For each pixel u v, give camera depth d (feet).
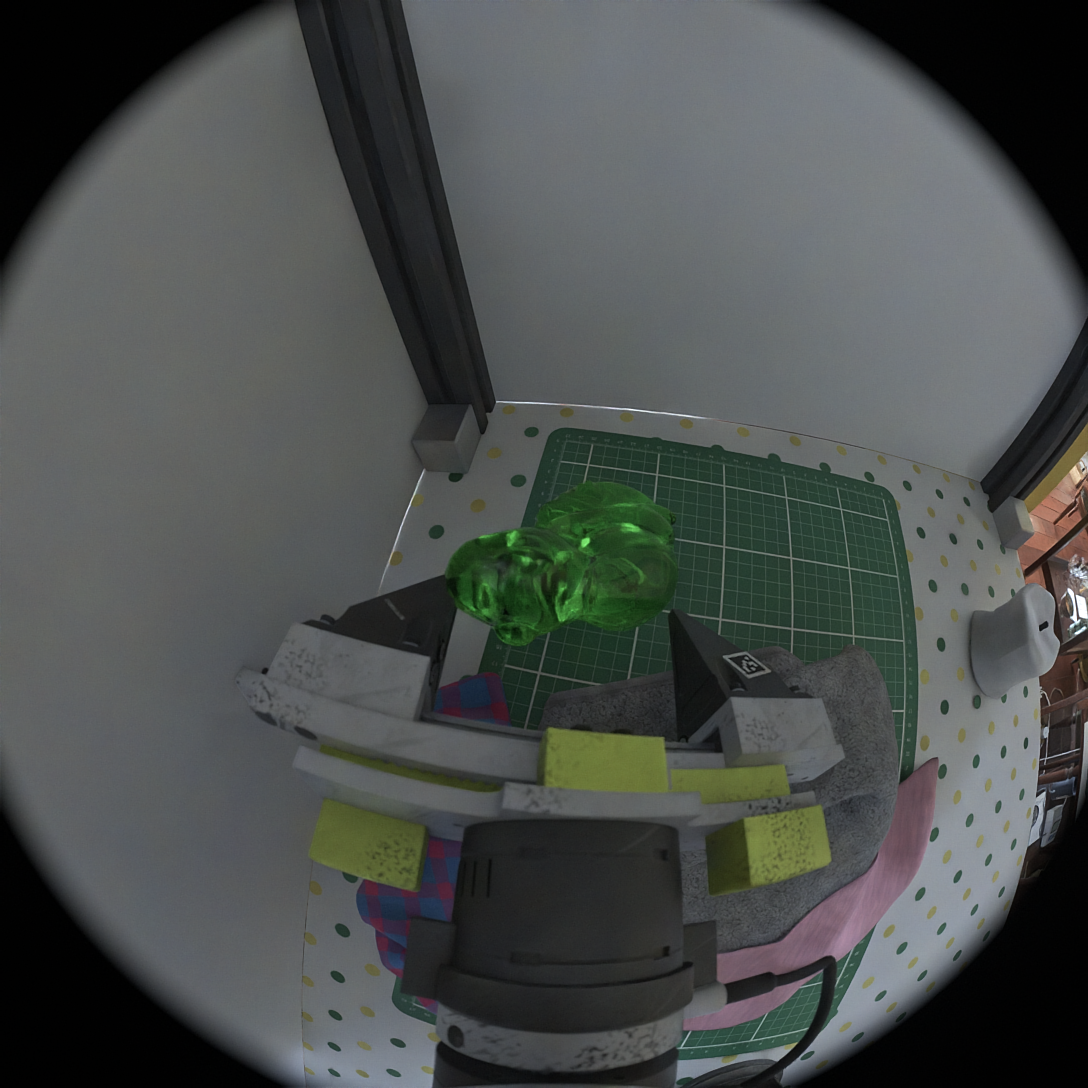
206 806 0.361
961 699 0.558
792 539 0.829
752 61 0.240
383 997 0.401
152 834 0.245
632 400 1.041
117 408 0.249
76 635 0.211
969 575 0.700
